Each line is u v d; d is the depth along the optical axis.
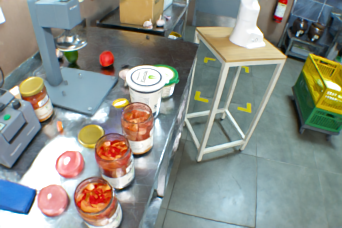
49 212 0.437
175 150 1.443
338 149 1.822
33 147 0.572
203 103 2.114
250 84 2.431
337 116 1.843
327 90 1.544
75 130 0.636
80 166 0.537
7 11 0.668
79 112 0.692
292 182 1.543
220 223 1.297
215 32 1.246
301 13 2.877
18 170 0.512
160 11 1.414
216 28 1.295
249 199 1.430
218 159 1.660
